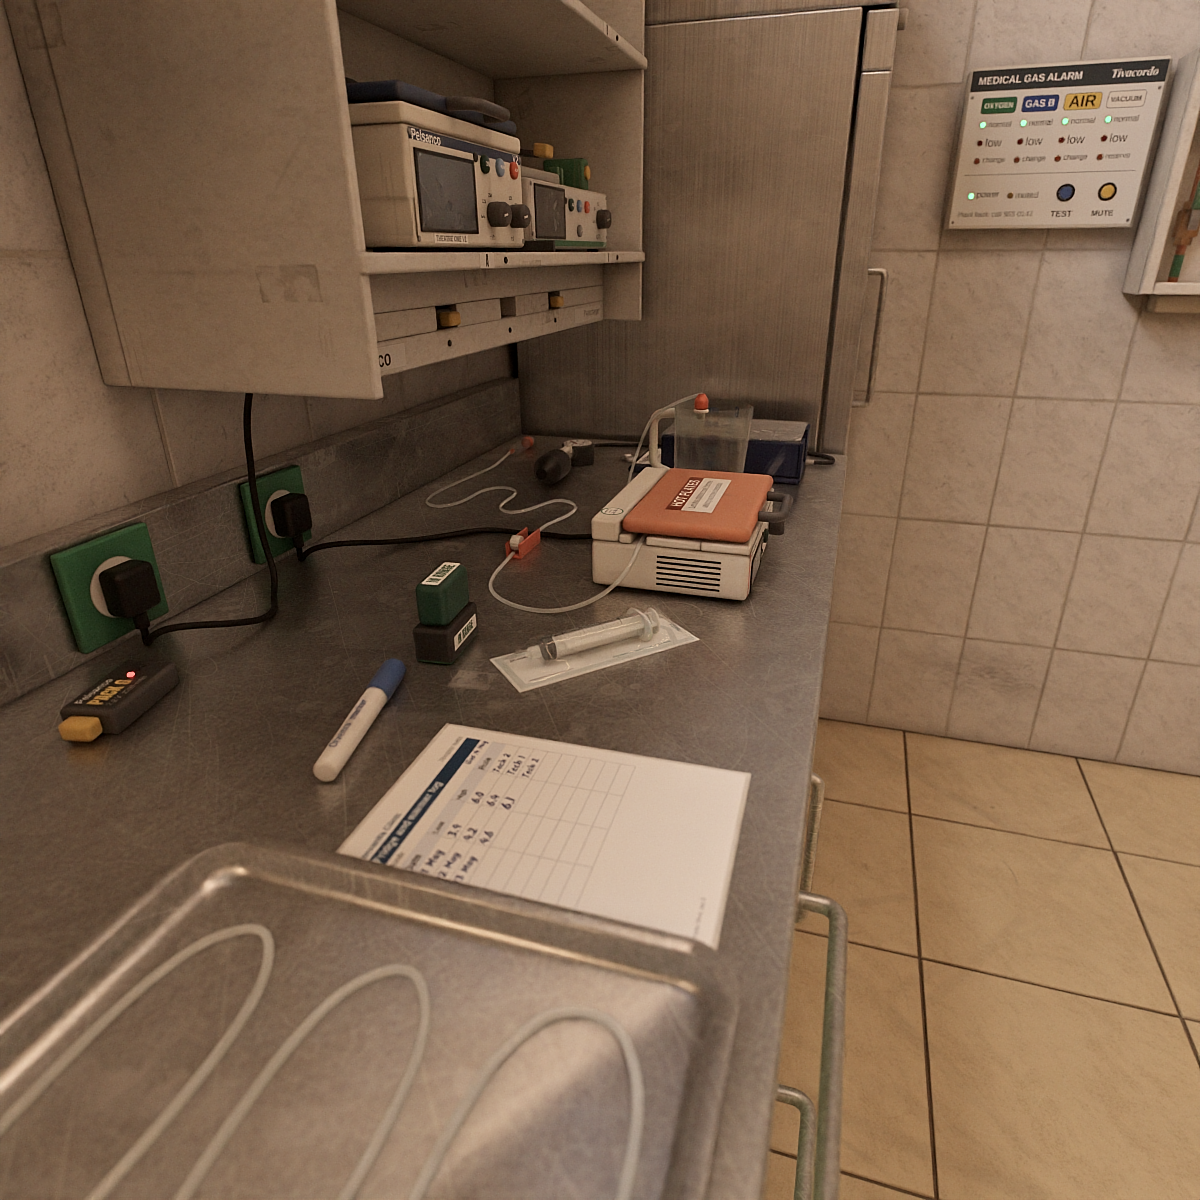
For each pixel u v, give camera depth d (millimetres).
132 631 657
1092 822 1769
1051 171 1505
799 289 1191
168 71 520
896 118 1582
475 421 1215
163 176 552
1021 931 1487
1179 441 1656
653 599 728
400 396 1067
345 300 547
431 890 368
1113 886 1591
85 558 598
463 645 631
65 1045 317
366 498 959
